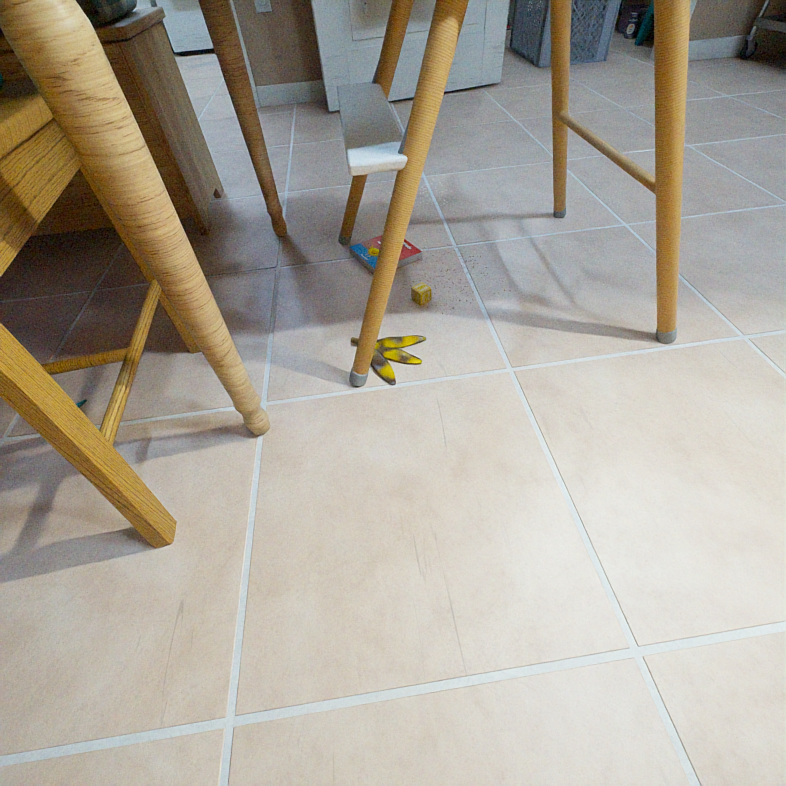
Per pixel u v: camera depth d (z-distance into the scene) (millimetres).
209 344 540
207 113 2051
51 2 296
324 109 1980
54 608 544
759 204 1138
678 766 410
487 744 430
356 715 452
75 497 653
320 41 1722
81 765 438
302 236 1169
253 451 692
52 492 662
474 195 1277
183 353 867
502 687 461
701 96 1779
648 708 441
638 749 420
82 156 364
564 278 964
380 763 425
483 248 1071
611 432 675
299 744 439
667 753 417
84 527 618
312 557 569
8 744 453
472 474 639
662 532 563
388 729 443
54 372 598
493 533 576
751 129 1499
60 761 441
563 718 440
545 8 2124
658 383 738
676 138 574
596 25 2161
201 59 2985
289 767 427
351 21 1712
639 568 535
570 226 1119
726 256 984
